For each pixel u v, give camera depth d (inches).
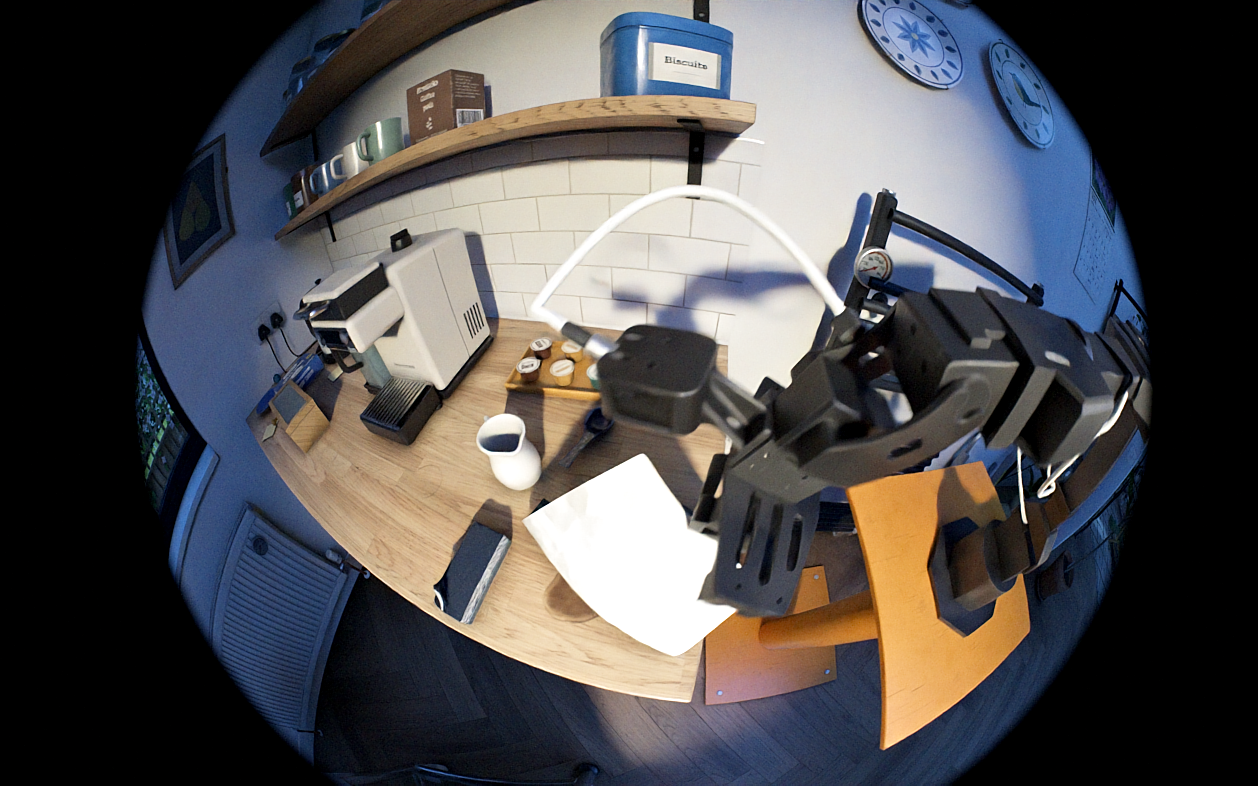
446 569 11.93
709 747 21.08
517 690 27.07
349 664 20.13
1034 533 4.91
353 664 20.58
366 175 11.77
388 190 20.16
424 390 19.87
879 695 21.29
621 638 10.48
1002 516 11.07
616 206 19.84
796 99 12.06
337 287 10.03
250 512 13.66
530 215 21.26
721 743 21.42
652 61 8.04
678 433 5.12
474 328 22.40
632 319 26.37
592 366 21.38
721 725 23.89
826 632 19.83
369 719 13.05
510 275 25.53
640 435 18.88
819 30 7.60
